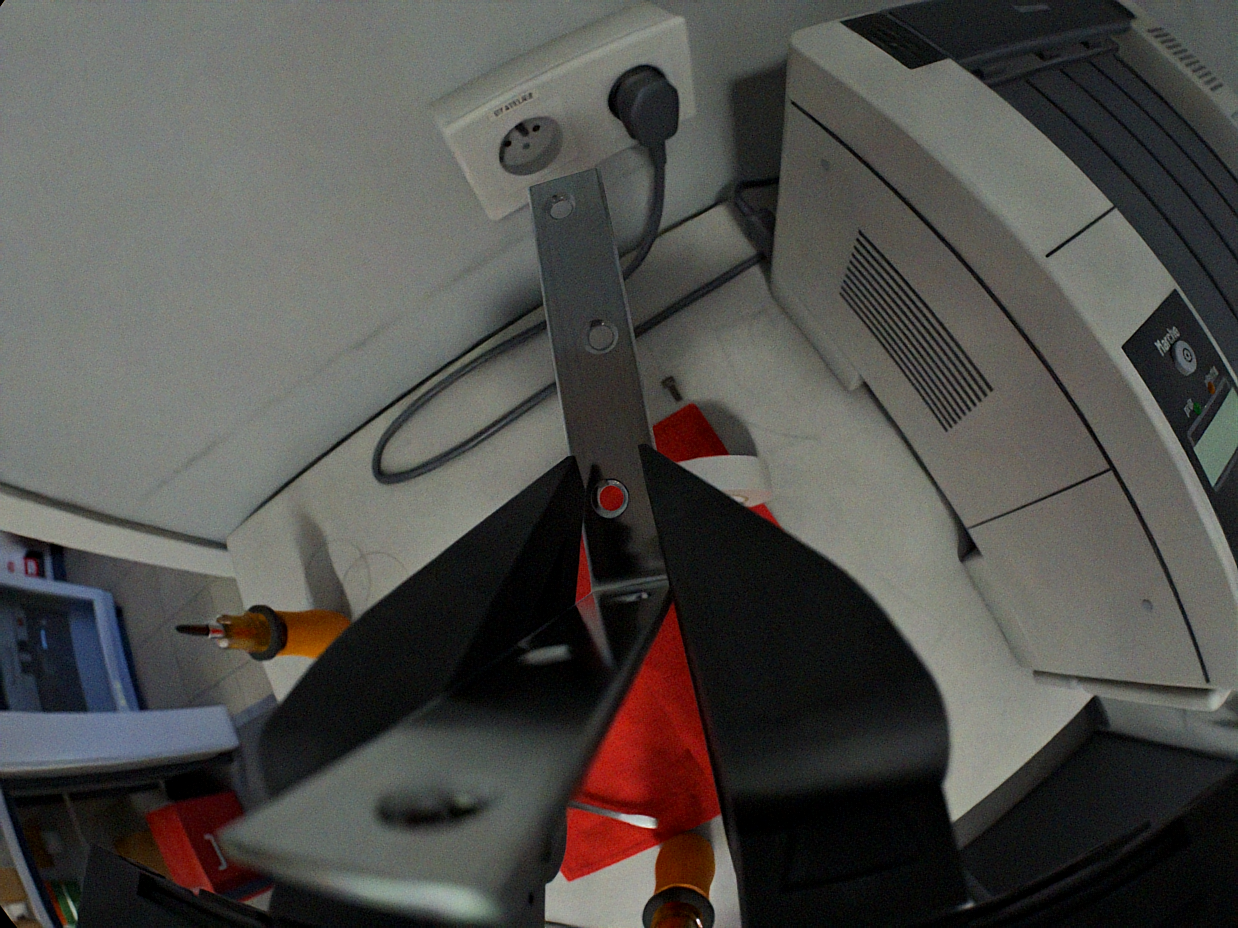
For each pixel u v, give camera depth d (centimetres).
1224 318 14.5
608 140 30.0
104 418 26.6
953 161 15.9
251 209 23.9
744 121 39.1
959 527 33.3
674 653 34.4
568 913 30.1
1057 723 27.9
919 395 27.5
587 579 36.6
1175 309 12.8
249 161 21.5
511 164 29.5
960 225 17.3
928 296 22.0
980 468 25.0
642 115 26.9
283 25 16.5
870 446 36.0
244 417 36.6
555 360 12.2
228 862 98.2
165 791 109.5
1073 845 62.3
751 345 39.4
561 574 9.4
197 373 30.2
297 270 29.6
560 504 9.6
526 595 7.6
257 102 19.1
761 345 39.2
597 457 11.8
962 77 17.0
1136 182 16.8
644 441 11.7
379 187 28.3
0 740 48.1
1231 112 14.4
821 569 5.7
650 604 8.6
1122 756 72.9
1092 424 15.5
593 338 41.6
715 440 37.8
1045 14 17.8
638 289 42.2
